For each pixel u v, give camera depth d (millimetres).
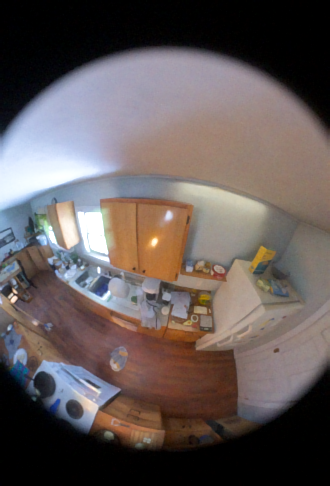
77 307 1542
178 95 58
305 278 471
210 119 105
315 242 393
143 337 1405
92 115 76
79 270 1437
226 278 1084
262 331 602
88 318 1436
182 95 57
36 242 1702
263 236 855
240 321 617
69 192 1015
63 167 304
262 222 792
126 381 691
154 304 1204
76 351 821
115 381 647
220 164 339
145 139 222
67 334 989
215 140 179
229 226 909
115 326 1475
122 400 341
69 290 1336
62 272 1253
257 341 800
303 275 505
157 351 1213
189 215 646
